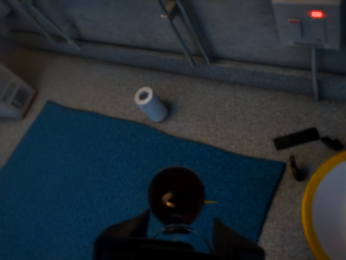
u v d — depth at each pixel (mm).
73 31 899
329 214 508
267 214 563
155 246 201
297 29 472
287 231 539
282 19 475
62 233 703
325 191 513
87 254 656
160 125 745
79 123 843
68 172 779
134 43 803
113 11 720
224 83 731
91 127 820
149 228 631
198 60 712
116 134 777
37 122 909
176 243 207
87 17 796
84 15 794
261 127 645
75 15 814
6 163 877
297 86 627
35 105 957
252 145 634
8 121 970
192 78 775
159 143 715
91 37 881
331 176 515
